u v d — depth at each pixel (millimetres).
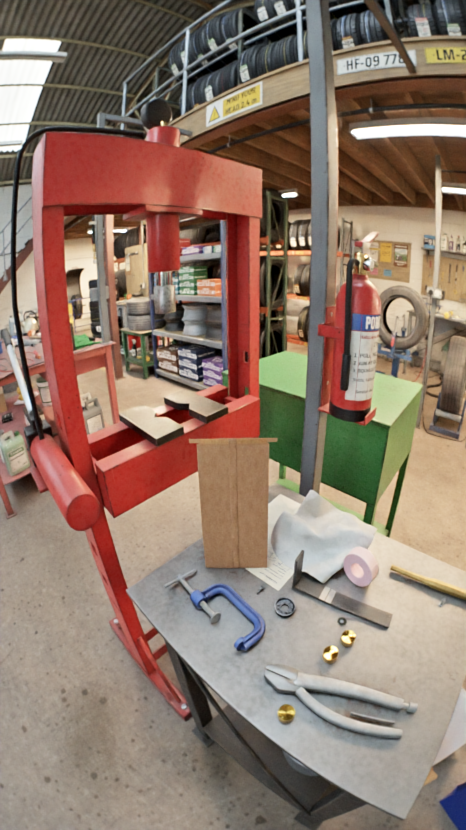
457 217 3893
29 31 2006
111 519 1912
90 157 505
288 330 6755
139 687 1003
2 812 327
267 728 336
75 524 494
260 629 476
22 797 432
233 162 794
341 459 1131
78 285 7973
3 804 361
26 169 5379
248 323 1036
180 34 1987
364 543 609
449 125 1444
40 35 2210
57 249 529
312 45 523
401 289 3002
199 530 1877
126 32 3028
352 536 621
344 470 1134
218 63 2356
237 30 1929
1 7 1227
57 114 4242
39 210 488
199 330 3796
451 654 398
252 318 1037
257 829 539
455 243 4056
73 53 2975
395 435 1070
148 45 3506
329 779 261
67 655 1061
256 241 963
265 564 613
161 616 504
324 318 766
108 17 2534
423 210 4229
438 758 638
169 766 730
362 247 688
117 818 506
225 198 812
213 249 3163
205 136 2216
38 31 2108
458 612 469
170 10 2819
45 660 1006
